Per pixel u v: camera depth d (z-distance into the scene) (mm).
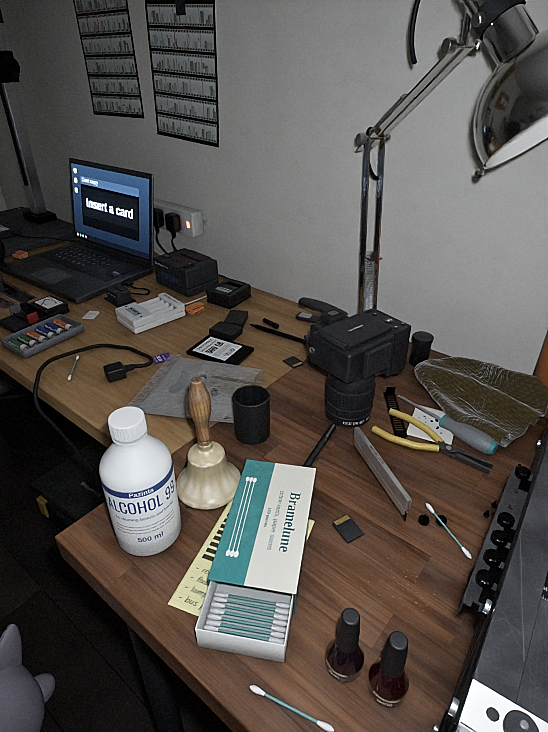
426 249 840
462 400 751
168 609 485
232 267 1170
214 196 1108
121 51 1100
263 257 1091
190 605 488
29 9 1246
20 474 1658
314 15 794
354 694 422
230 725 426
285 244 1035
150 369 844
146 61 1067
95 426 719
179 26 972
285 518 536
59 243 1371
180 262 1086
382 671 404
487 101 472
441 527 568
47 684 966
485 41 493
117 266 1191
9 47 1371
